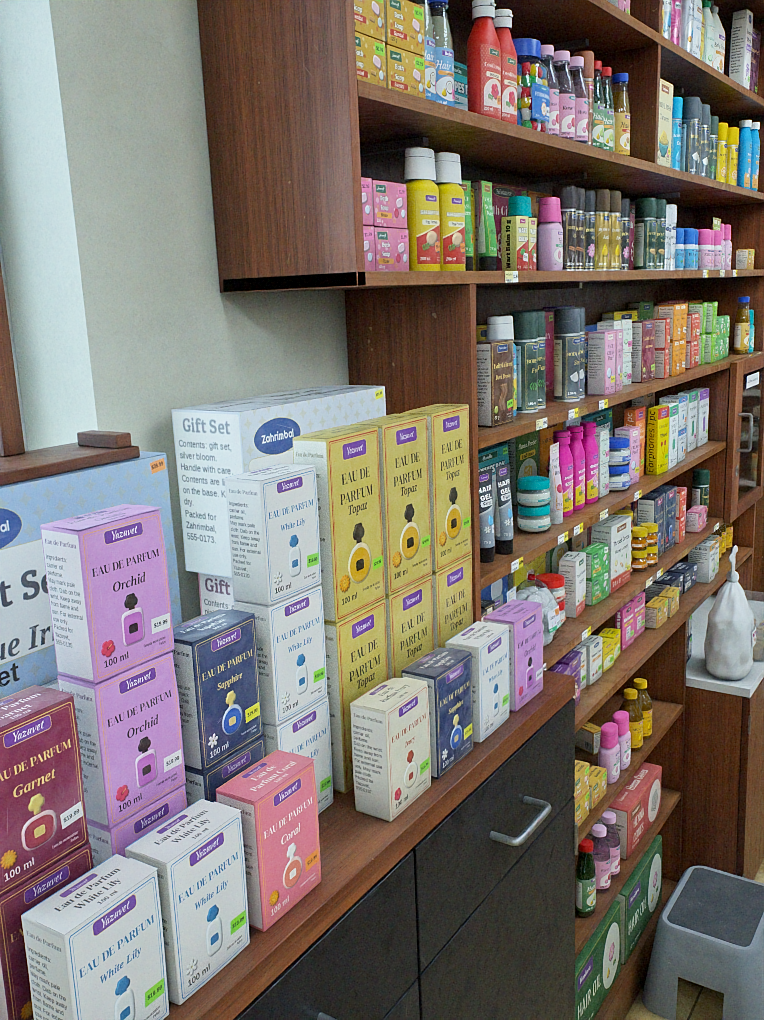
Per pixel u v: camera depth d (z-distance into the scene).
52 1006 0.675
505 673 1.213
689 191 2.390
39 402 1.145
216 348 1.248
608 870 2.146
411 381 1.437
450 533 1.213
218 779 0.882
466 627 1.275
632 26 1.778
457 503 1.222
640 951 2.367
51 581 0.755
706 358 2.551
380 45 1.155
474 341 1.378
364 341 1.469
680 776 2.563
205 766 0.865
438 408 1.194
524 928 1.281
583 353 1.861
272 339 1.340
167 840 0.758
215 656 0.863
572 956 1.449
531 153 1.604
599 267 1.879
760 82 2.776
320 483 0.990
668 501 2.360
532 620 1.268
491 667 1.174
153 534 0.788
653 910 2.492
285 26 1.106
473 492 1.418
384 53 1.163
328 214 1.126
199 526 1.141
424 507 1.153
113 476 0.930
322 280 1.150
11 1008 0.714
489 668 1.170
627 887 2.304
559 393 1.822
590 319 2.305
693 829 2.595
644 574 2.203
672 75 2.201
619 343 1.945
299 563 0.956
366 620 1.068
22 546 0.852
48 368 1.123
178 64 1.154
